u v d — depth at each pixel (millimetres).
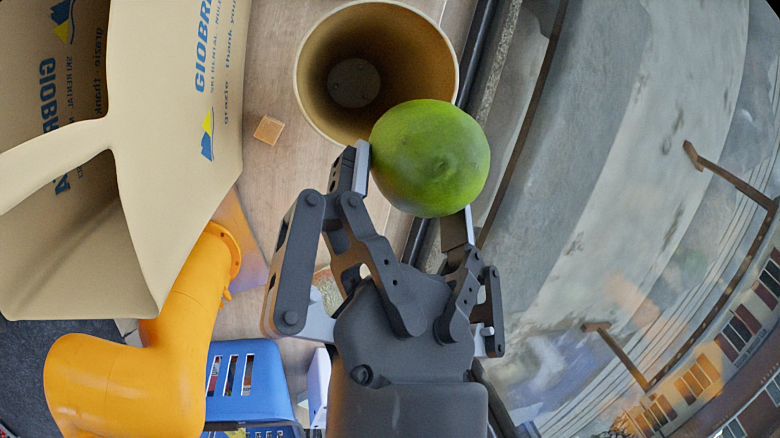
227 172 276
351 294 129
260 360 510
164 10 69
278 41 252
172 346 218
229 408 406
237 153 313
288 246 98
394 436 91
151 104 96
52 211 138
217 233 379
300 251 100
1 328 901
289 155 360
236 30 192
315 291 101
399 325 114
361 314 111
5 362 1076
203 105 169
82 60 109
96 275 147
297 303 96
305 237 102
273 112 314
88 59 117
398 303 113
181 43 102
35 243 120
